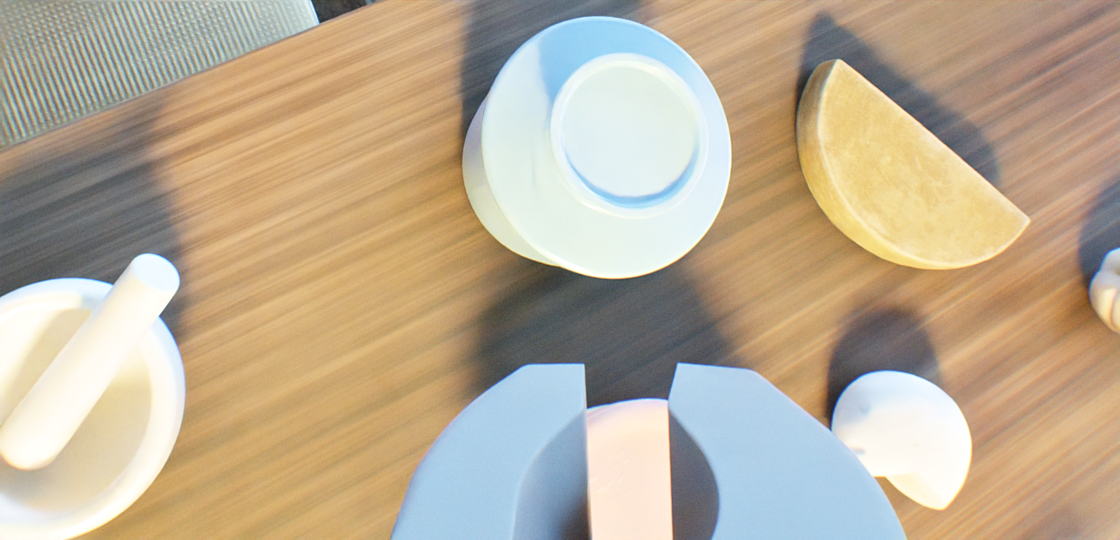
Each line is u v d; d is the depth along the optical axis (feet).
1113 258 1.711
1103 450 1.676
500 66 1.651
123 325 1.164
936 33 1.857
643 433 1.313
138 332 1.179
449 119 1.604
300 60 1.581
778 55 1.770
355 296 1.490
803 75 1.769
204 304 1.442
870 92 1.682
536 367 0.608
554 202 1.260
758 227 1.663
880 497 0.427
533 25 1.686
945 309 1.691
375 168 1.555
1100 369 1.720
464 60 1.640
